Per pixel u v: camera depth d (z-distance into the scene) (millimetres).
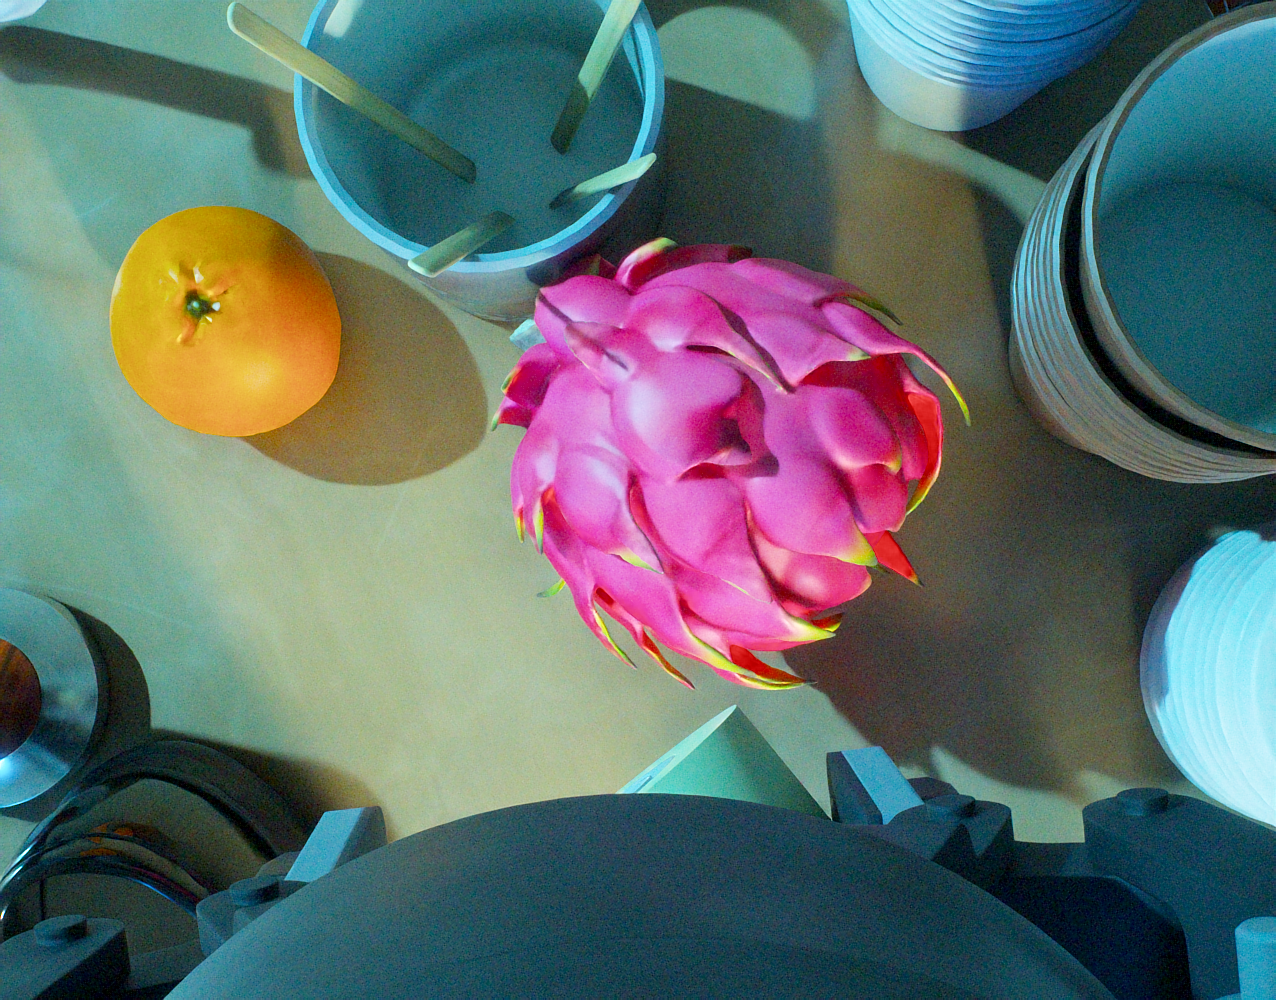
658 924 82
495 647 498
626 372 398
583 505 401
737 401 391
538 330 429
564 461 406
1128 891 182
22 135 512
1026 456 495
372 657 500
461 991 76
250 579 502
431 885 94
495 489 501
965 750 491
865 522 404
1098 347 365
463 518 501
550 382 418
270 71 510
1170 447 359
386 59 464
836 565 404
